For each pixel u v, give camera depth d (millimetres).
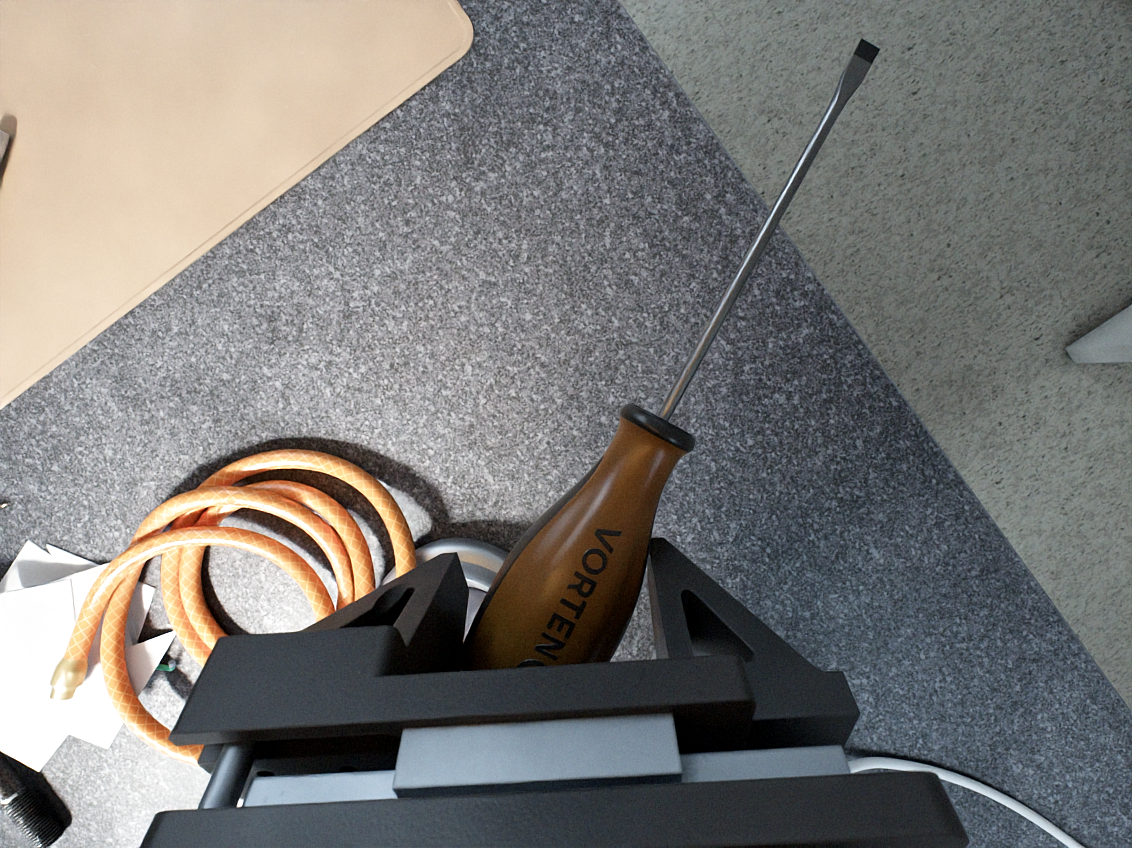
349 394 446
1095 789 452
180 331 447
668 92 420
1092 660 444
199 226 438
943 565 442
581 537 126
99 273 444
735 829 69
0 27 431
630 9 1328
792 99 1332
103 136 435
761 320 431
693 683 83
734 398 437
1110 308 1346
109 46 429
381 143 430
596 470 133
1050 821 455
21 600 445
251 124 431
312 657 92
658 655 135
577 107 423
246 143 432
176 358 449
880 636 448
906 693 451
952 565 442
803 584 447
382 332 442
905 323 1365
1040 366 1362
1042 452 1378
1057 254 1340
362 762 92
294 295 442
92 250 442
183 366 449
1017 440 1378
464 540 443
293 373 447
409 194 433
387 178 432
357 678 89
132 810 481
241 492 426
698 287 431
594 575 124
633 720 82
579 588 123
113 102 433
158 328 447
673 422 440
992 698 449
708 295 431
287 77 427
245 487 431
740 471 441
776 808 70
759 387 435
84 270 444
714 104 1339
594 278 433
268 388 448
